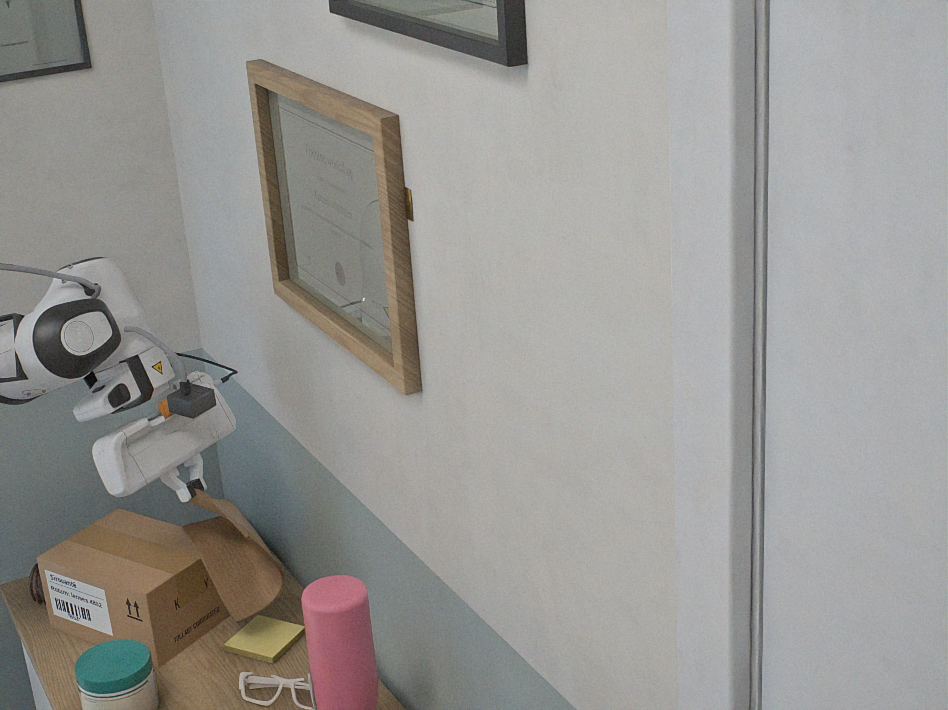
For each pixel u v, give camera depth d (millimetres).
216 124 1886
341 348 1660
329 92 1476
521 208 1191
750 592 1016
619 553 1180
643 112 999
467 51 1171
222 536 1893
